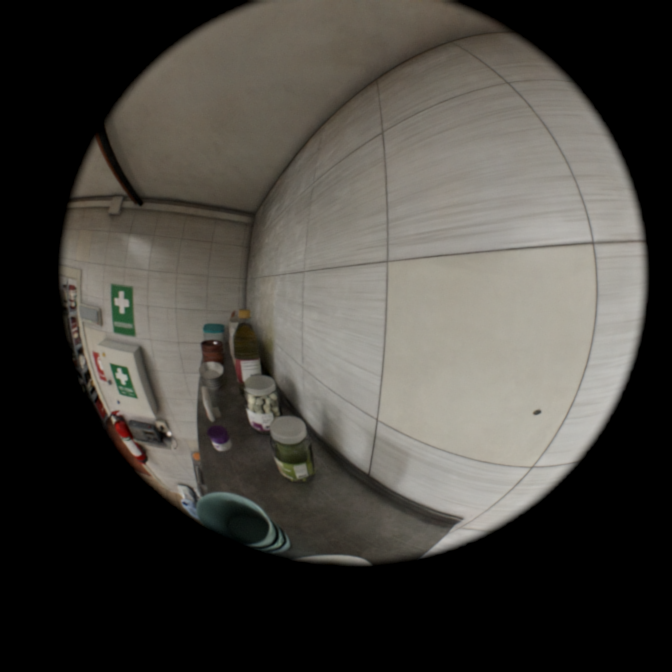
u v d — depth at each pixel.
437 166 0.150
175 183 0.498
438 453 0.108
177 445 0.377
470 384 0.111
